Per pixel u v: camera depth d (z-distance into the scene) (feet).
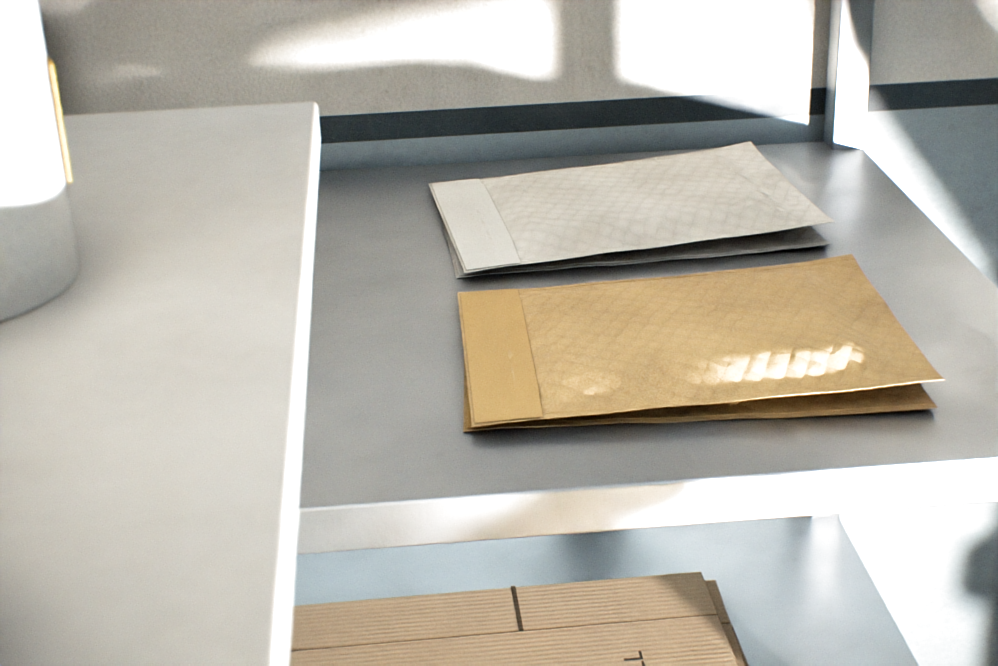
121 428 1.382
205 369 1.486
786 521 5.002
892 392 3.088
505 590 4.544
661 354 3.115
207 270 1.715
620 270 3.721
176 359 1.509
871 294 3.401
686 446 2.926
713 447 2.920
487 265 3.694
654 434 2.973
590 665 4.206
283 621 1.153
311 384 3.217
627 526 2.842
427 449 2.949
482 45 4.411
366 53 4.391
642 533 4.964
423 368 3.268
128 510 1.253
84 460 1.331
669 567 4.783
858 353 3.090
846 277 3.498
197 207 1.903
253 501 1.259
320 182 4.379
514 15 4.384
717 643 4.277
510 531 2.824
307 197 1.927
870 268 3.682
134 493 1.277
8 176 1.565
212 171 2.027
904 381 3.012
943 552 5.290
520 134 4.532
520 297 3.501
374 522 2.791
